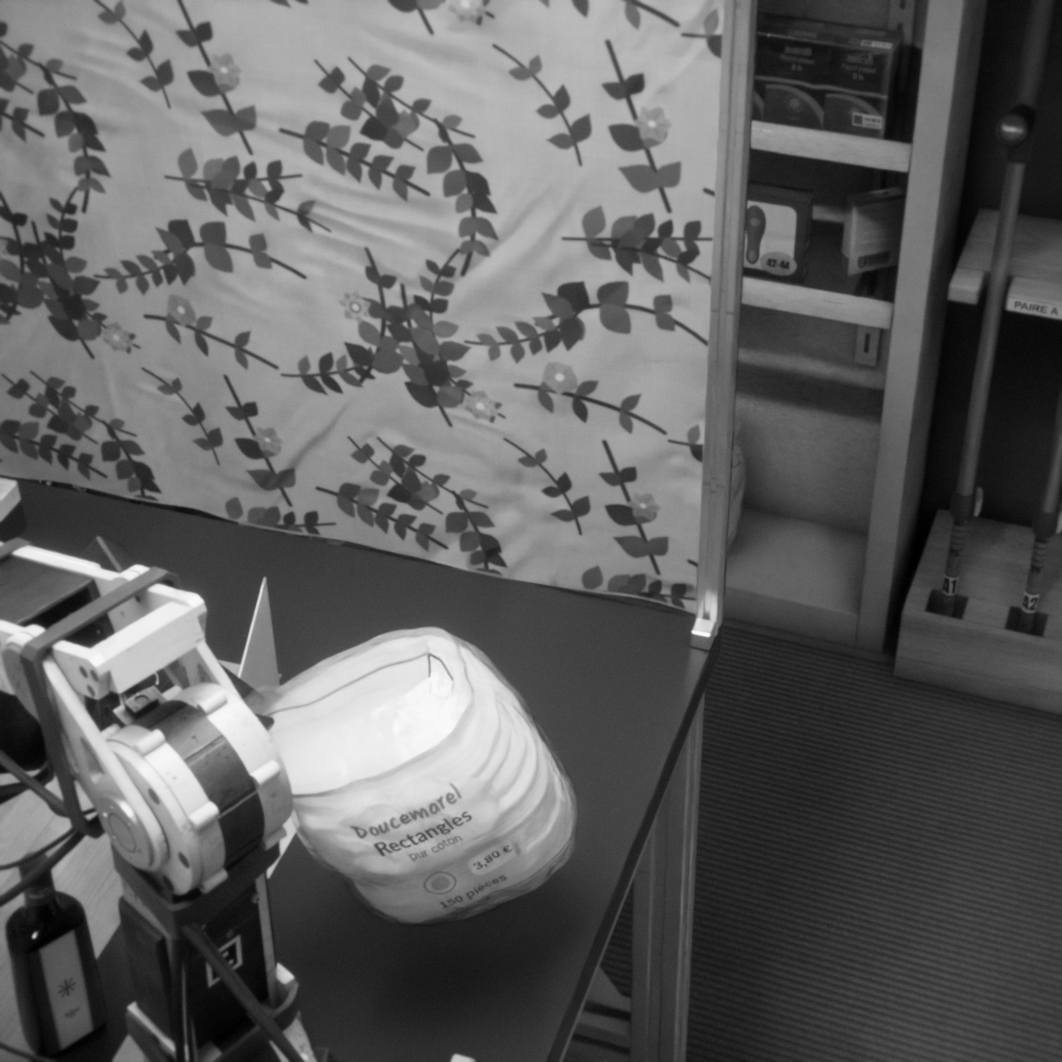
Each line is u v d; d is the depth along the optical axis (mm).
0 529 1773
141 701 945
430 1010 1362
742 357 2799
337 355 1667
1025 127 2183
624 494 1653
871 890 2415
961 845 2472
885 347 2701
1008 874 2431
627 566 1700
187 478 1817
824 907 2395
